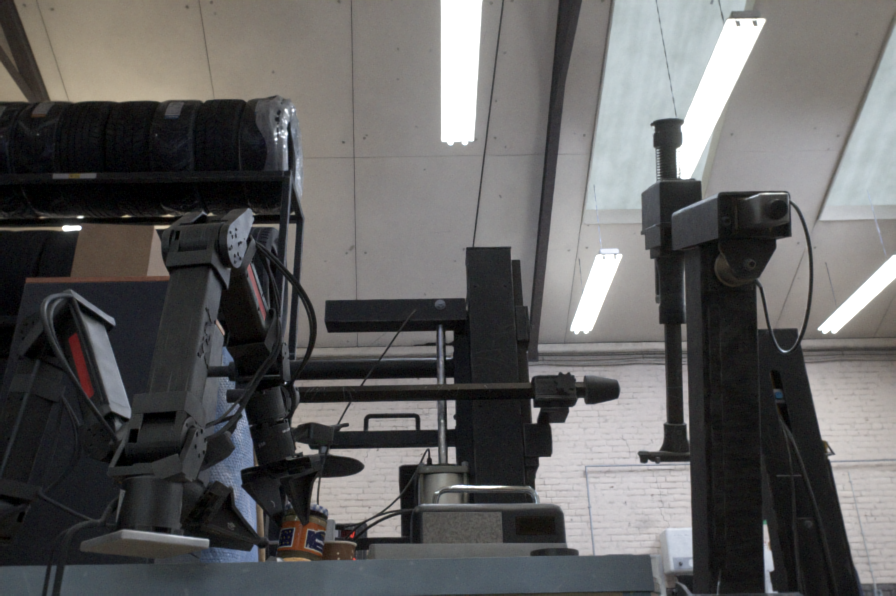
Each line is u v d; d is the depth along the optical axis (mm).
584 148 7281
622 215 7867
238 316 1172
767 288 8470
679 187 2217
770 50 6682
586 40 6592
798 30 6569
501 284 2226
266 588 909
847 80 6879
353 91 6860
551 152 7088
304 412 8645
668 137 2301
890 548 8062
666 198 2216
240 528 1115
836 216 7868
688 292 1962
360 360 2310
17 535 2116
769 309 8676
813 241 8057
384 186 7515
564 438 8532
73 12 6361
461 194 7592
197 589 908
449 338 8878
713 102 5005
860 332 8941
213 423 1079
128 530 790
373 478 8347
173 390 916
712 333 1851
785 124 7154
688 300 1963
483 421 2060
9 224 4673
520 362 2166
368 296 8437
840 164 7411
